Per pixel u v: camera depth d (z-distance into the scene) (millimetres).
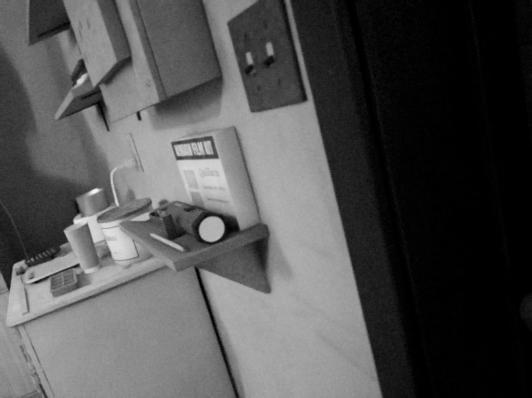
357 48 380
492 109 379
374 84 381
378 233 422
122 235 1128
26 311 1112
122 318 1135
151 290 1121
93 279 1159
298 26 420
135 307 1130
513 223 403
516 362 443
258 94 547
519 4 357
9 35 2244
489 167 395
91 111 1720
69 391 1177
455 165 400
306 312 654
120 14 647
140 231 923
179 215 773
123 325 1140
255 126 594
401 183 402
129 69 706
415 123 390
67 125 2356
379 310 465
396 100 385
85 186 2434
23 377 1887
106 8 651
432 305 431
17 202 2439
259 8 482
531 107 377
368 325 493
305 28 412
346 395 633
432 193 405
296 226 590
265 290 747
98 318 1133
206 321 1146
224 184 674
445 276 425
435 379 450
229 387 1193
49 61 2279
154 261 1102
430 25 372
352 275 512
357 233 452
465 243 418
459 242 417
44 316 1126
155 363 1168
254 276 740
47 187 2427
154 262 1095
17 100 2317
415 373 454
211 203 750
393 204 411
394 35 373
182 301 1131
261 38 498
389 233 419
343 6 371
